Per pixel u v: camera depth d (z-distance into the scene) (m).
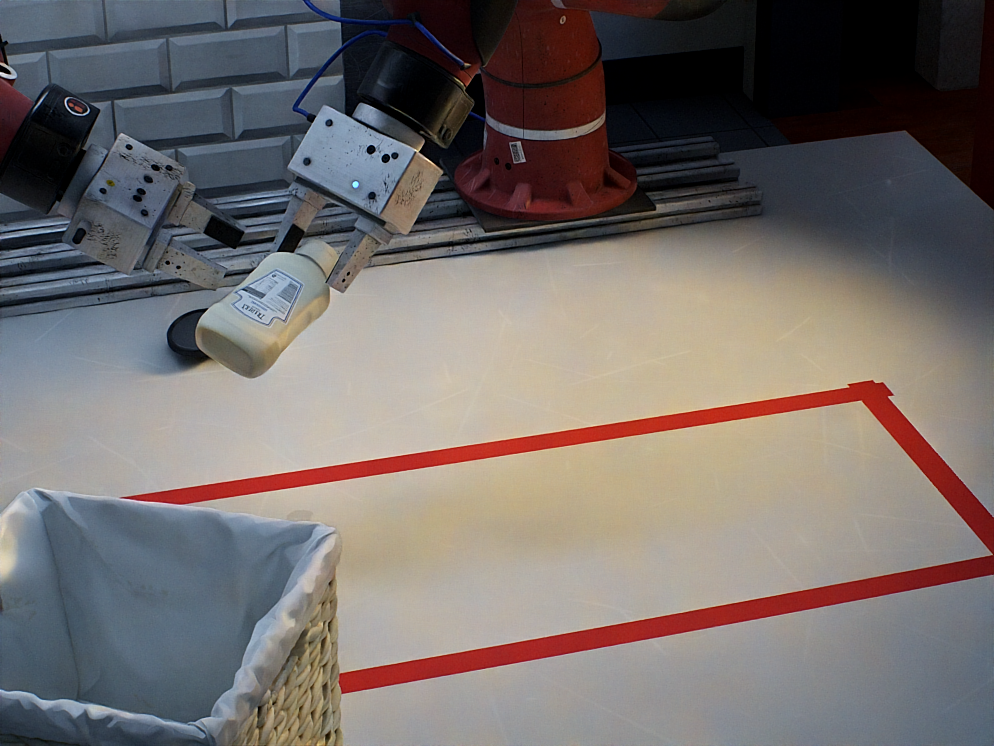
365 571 2.021
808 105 4.735
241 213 2.623
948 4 4.760
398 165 1.971
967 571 2.010
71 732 1.510
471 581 2.006
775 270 2.530
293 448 2.206
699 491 2.132
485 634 1.937
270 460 2.187
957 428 2.227
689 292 2.485
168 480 2.157
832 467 2.166
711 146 2.756
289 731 1.651
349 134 2.000
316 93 2.945
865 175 2.751
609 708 1.845
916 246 2.580
